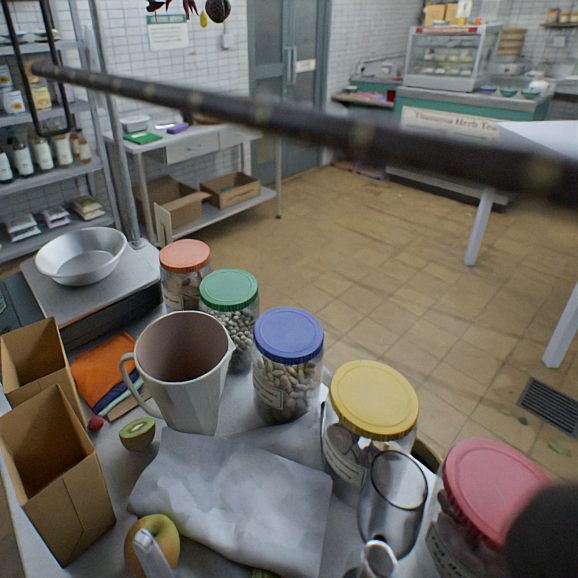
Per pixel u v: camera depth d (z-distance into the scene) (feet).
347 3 11.420
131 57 7.717
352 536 1.562
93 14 2.842
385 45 13.416
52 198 7.585
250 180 9.687
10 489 1.787
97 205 7.198
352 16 11.759
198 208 8.473
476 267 7.610
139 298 2.740
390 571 0.974
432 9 9.780
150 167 8.825
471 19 13.143
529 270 7.426
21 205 7.242
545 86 8.401
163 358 1.951
